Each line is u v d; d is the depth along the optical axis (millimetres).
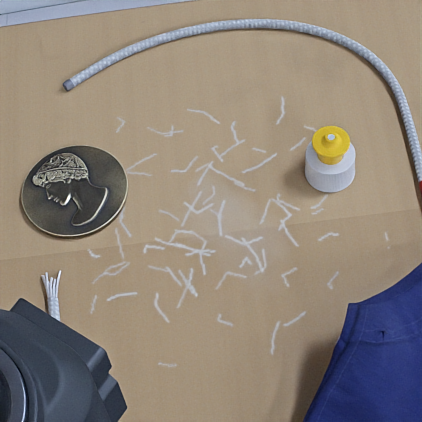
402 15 720
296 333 597
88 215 643
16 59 725
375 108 678
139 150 674
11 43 734
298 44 712
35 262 635
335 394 547
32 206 651
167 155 670
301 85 693
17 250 641
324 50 708
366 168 654
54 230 641
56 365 218
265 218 640
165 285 620
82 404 218
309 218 637
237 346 595
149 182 660
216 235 636
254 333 599
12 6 947
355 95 685
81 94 703
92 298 619
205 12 735
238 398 578
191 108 689
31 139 686
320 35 711
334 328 596
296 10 730
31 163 675
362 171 653
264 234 634
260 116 682
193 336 601
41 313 237
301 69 700
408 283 583
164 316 608
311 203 643
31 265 634
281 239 631
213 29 720
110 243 638
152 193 656
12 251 640
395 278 611
